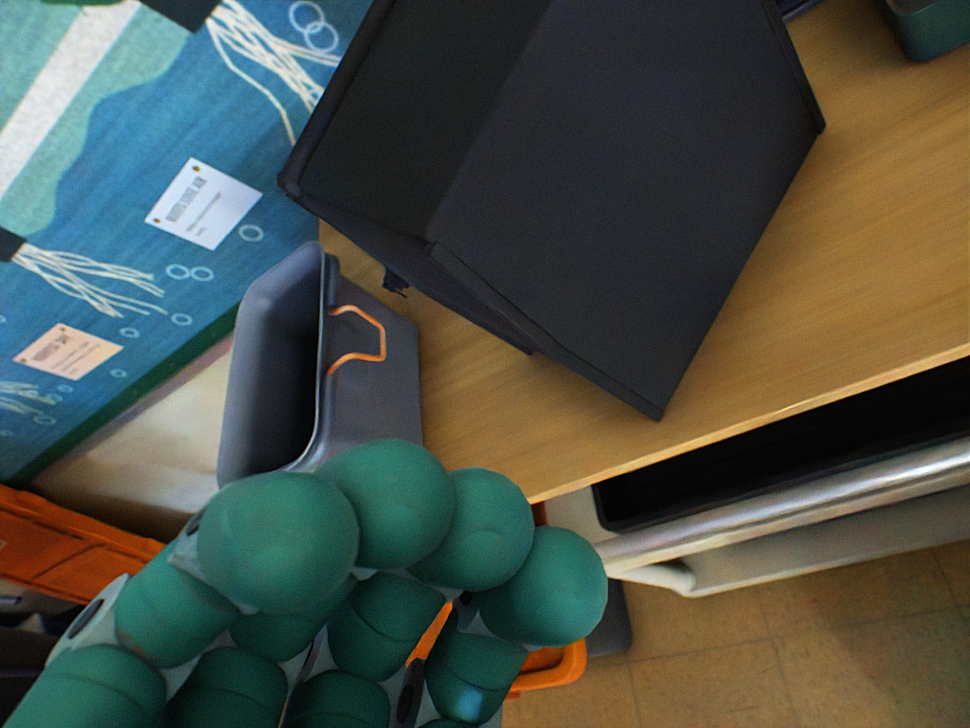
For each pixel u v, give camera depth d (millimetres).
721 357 424
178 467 1694
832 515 756
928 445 634
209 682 105
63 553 1830
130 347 1164
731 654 1215
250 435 544
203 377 1311
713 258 400
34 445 1461
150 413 1419
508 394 535
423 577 115
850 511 749
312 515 82
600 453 459
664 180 340
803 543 1110
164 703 96
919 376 696
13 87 705
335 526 84
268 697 108
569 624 108
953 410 663
